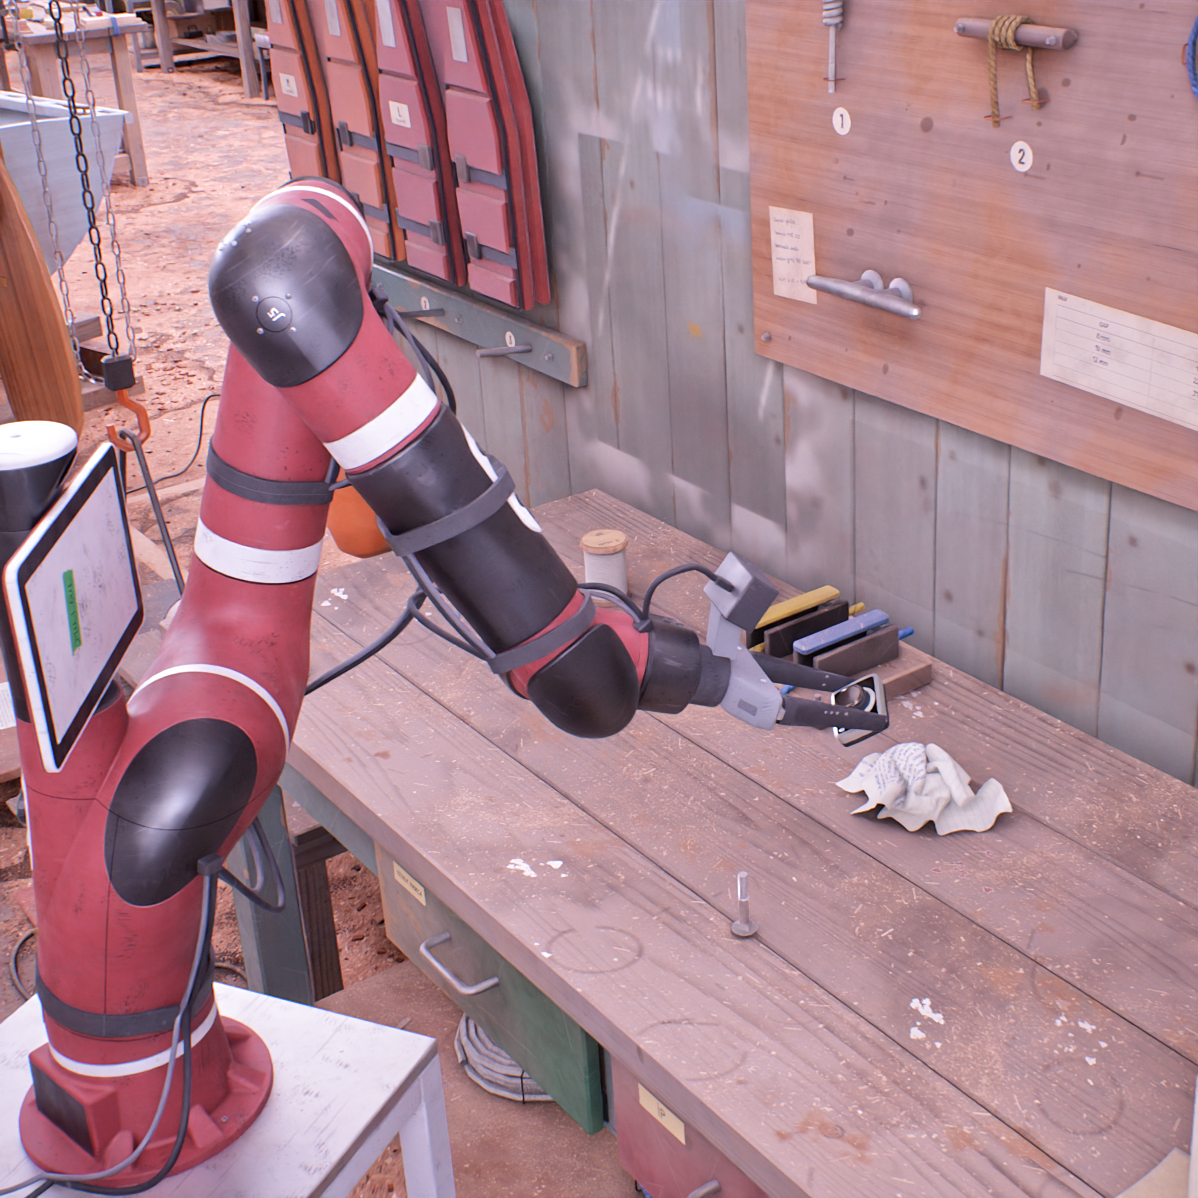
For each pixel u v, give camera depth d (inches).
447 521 52.22
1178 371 71.28
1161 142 68.94
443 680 86.25
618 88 98.33
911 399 84.58
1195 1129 52.00
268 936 98.47
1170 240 69.86
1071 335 75.34
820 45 83.00
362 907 126.37
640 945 66.51
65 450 50.92
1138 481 74.56
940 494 86.00
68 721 51.21
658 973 64.95
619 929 67.46
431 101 107.45
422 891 75.88
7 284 191.38
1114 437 74.97
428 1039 63.04
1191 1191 52.76
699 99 92.70
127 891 53.73
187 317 265.77
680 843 72.69
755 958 65.59
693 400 100.57
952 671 85.51
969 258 78.97
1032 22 72.04
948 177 78.66
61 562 51.27
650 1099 63.73
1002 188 76.25
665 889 69.75
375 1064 61.91
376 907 126.35
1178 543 74.82
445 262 111.48
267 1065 61.45
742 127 90.56
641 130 97.67
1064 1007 62.53
